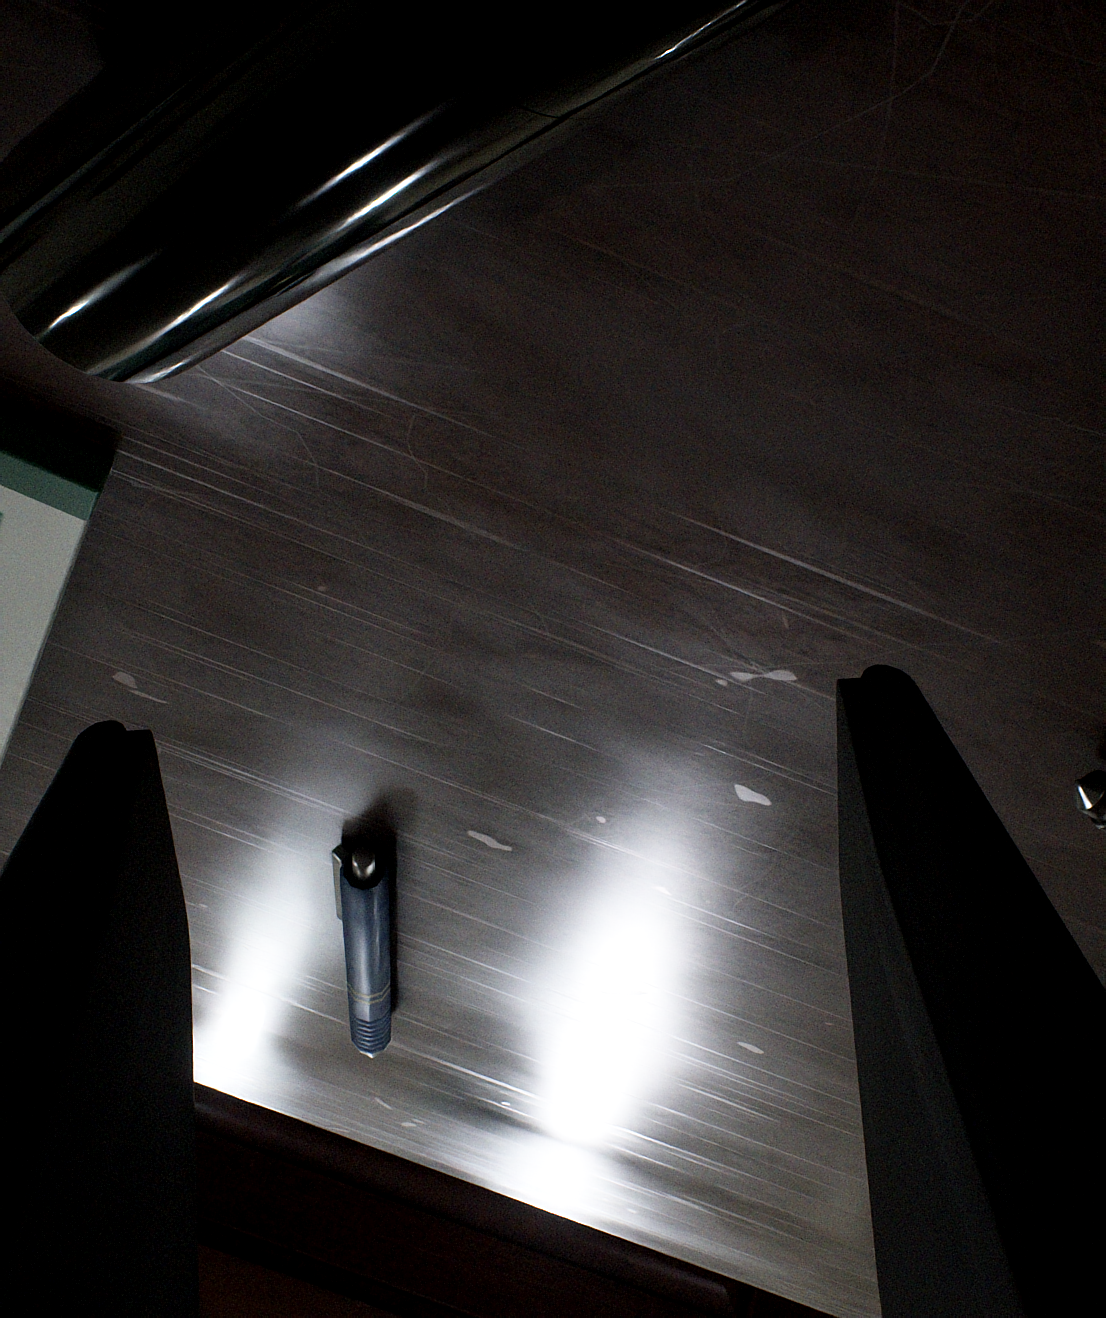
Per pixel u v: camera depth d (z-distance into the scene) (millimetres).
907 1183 95
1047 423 292
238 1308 1692
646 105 262
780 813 420
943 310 279
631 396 315
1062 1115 80
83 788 100
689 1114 601
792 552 338
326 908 543
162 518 390
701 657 376
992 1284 79
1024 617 335
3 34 286
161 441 367
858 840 101
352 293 313
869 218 268
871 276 277
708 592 356
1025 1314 74
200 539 393
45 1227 84
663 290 292
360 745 451
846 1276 700
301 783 478
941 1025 85
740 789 416
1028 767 375
